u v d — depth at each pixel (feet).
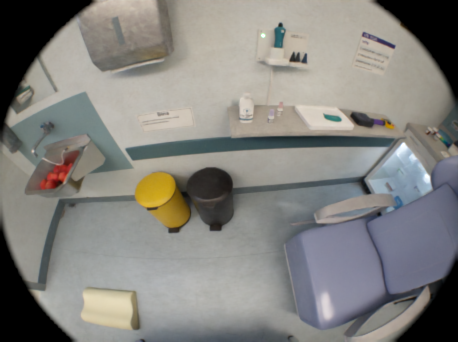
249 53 1.851
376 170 4.357
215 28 1.520
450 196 1.340
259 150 3.561
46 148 2.503
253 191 5.035
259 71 2.093
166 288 3.426
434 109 2.404
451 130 2.453
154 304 3.144
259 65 2.012
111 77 1.813
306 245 2.629
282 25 1.404
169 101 2.371
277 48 1.637
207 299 3.311
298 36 1.596
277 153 3.689
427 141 2.437
